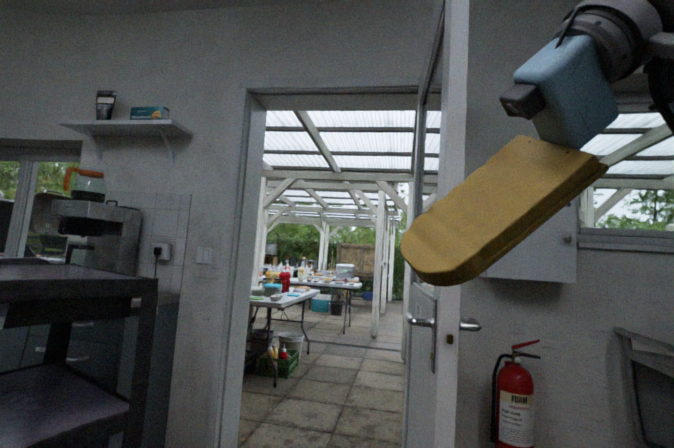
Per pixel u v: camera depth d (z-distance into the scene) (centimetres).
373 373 388.3
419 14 196.6
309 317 707.1
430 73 147.5
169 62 219.5
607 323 164.4
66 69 231.9
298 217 1128.1
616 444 159.1
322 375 370.1
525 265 159.2
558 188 29.2
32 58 236.7
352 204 857.2
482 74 187.1
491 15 189.9
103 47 229.2
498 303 173.1
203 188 205.9
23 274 104.3
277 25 210.2
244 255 213.6
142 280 111.6
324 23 205.3
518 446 149.6
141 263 206.0
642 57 28.9
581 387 163.1
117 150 218.4
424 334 110.7
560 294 169.0
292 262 1156.2
